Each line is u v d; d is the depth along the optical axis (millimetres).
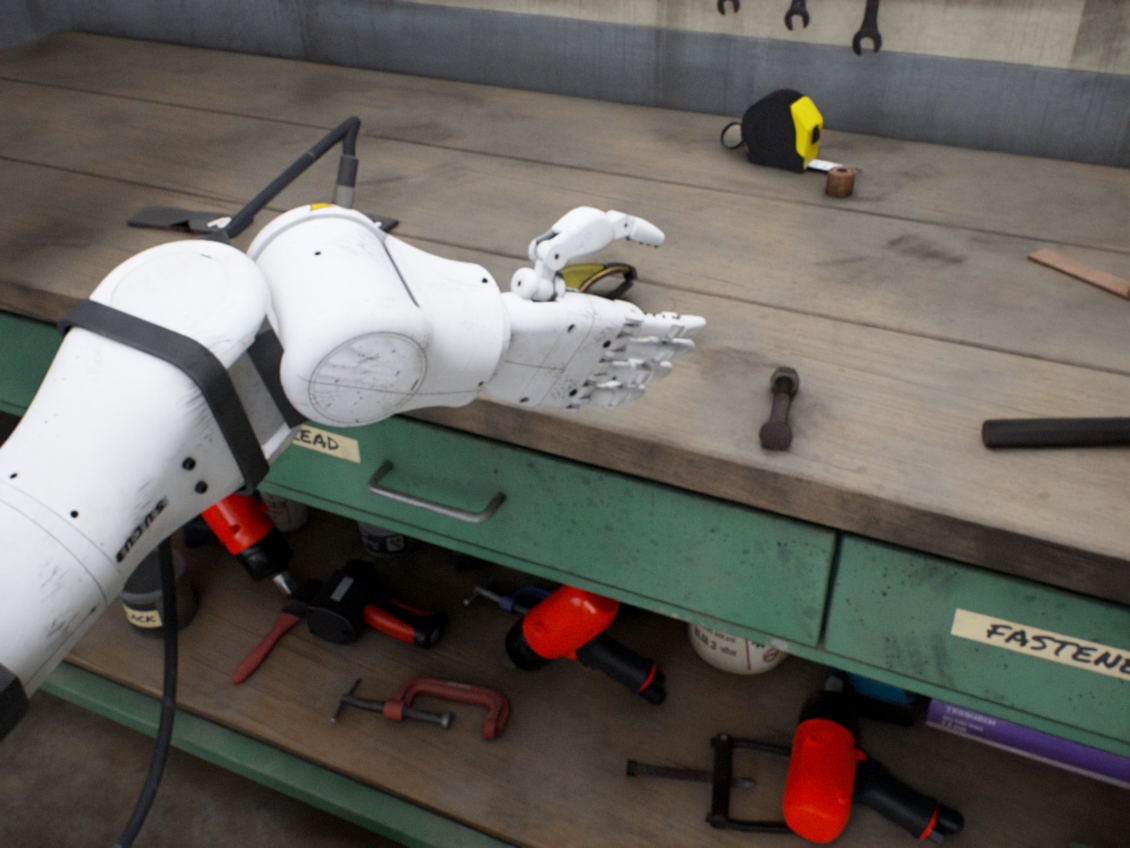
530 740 1362
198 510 498
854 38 1159
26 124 1309
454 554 1615
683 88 1313
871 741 1350
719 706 1401
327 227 528
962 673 773
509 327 576
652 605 876
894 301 903
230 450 496
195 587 1604
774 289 924
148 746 1584
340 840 1450
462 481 889
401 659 1478
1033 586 708
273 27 1522
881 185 1105
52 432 447
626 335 640
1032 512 675
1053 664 734
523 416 790
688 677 1442
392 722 1389
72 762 1563
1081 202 1061
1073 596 699
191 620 1544
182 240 1029
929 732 1360
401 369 514
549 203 1084
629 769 1303
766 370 818
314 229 526
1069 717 753
